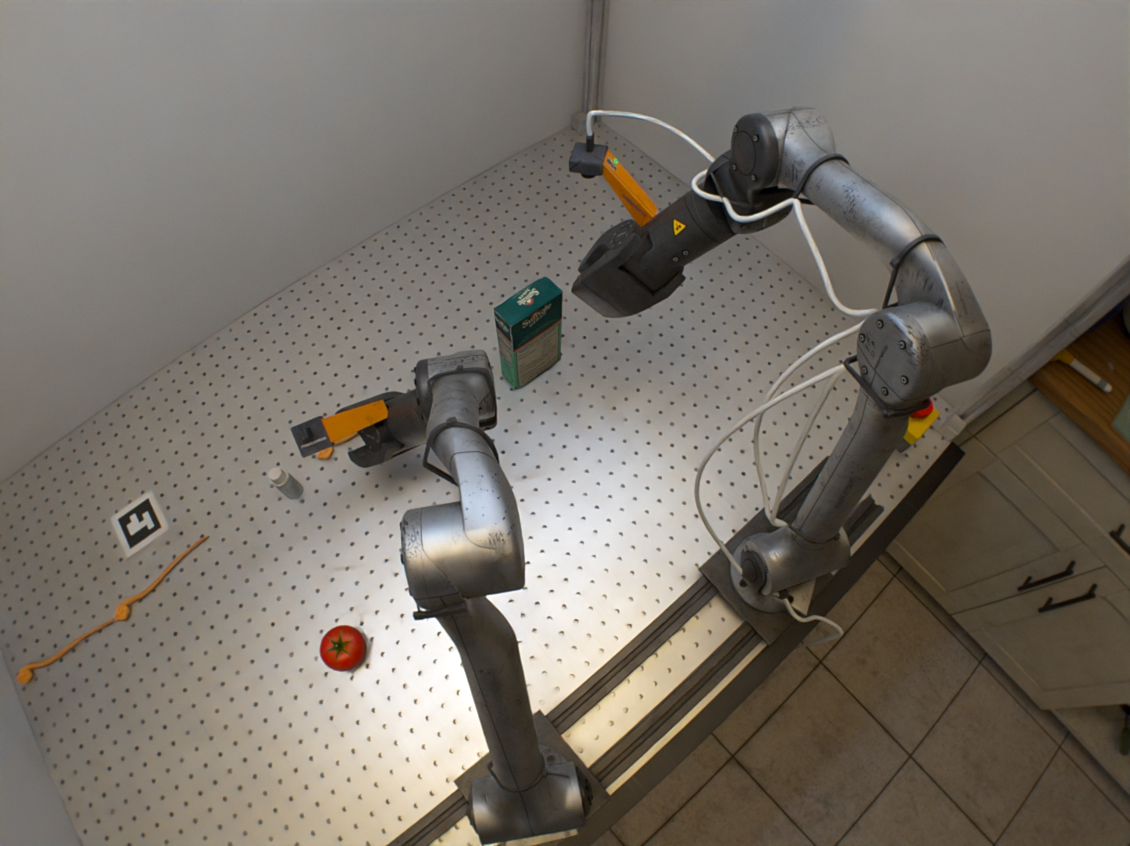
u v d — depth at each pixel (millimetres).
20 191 615
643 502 863
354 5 740
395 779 705
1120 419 795
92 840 653
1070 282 652
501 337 841
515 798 531
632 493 869
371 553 830
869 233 407
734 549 795
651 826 1305
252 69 715
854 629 1495
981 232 718
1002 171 647
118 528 841
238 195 838
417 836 656
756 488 871
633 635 783
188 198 785
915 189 762
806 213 947
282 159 845
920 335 373
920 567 1403
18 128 566
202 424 917
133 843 656
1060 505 957
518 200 1118
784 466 886
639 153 1177
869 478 509
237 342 984
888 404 417
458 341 981
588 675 761
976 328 375
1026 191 636
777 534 669
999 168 648
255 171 829
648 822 1309
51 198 648
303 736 725
